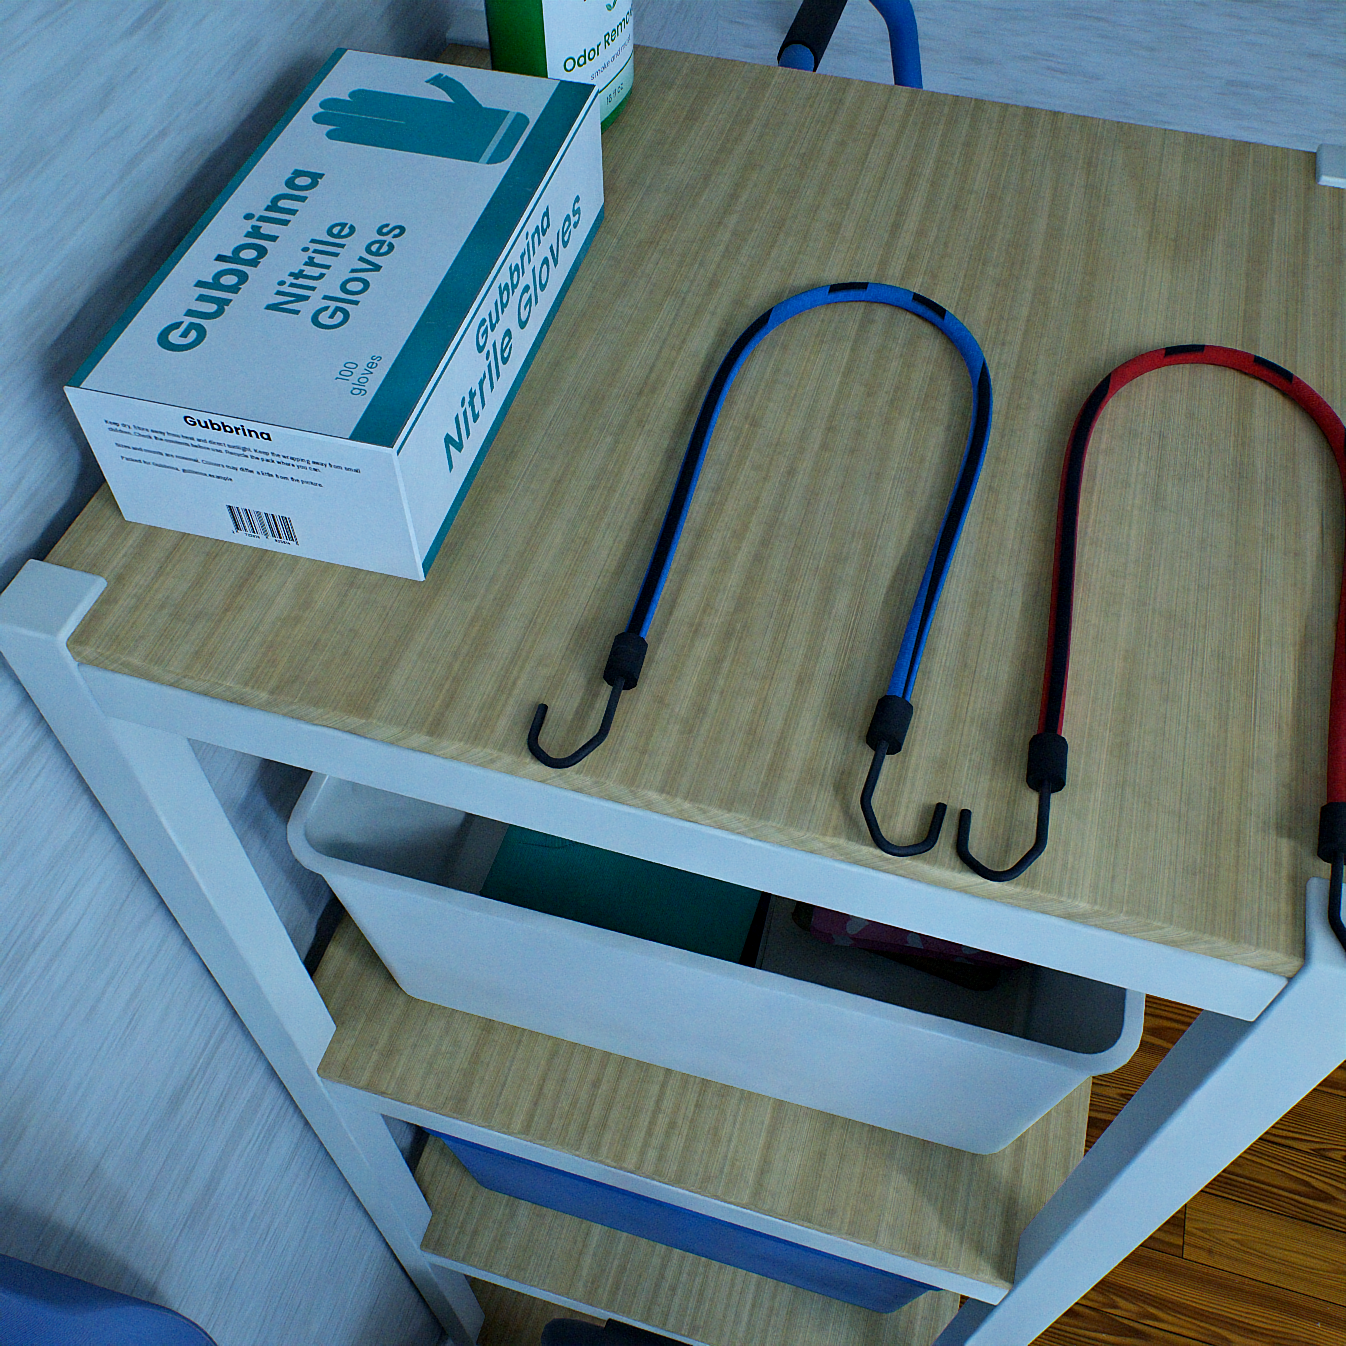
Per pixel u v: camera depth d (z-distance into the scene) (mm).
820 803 431
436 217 512
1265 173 649
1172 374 559
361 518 466
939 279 597
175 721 490
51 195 475
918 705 455
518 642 471
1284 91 1224
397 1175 1027
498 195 521
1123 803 432
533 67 611
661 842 454
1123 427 539
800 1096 774
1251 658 468
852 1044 675
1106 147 661
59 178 477
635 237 615
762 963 845
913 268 602
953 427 539
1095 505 513
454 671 463
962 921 436
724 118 676
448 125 551
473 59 709
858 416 542
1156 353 555
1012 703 456
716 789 434
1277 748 445
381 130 548
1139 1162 545
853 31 1296
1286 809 431
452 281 488
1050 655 459
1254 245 613
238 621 476
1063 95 1285
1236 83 1231
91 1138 656
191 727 490
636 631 462
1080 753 443
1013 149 660
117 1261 712
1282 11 1172
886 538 502
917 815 429
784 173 646
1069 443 525
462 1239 1146
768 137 665
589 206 594
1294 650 470
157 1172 733
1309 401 540
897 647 470
